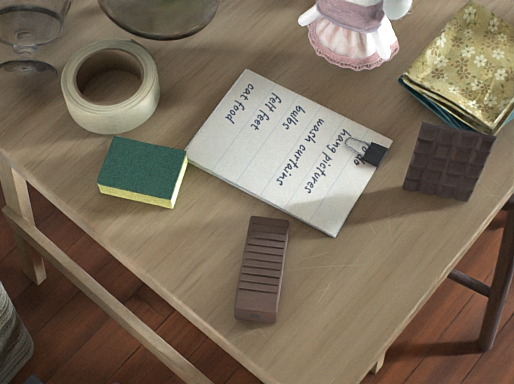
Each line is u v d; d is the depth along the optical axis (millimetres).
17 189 1350
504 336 1559
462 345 1551
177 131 897
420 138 775
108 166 849
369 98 918
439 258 826
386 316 797
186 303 804
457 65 901
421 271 820
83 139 893
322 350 781
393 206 854
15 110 911
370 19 846
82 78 911
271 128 892
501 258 1339
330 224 838
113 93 921
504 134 896
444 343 1553
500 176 871
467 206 854
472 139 756
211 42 955
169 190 836
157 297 1598
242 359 787
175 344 1553
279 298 806
